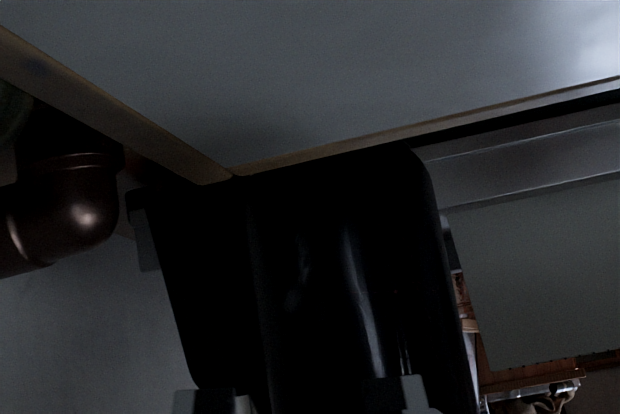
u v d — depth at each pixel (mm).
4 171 532
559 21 277
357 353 412
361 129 348
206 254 551
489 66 305
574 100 542
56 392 595
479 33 275
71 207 426
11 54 233
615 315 638
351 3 240
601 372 4757
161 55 251
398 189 436
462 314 1724
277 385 434
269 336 439
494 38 281
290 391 425
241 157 356
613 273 634
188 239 555
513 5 260
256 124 321
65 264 647
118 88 268
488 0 253
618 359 4710
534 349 657
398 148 450
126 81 264
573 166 535
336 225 425
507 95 338
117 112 285
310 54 269
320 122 331
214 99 290
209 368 538
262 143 343
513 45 290
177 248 555
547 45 295
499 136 542
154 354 772
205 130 318
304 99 305
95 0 215
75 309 647
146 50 246
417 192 443
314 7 239
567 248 639
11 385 544
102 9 220
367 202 428
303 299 424
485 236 652
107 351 683
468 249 657
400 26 260
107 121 290
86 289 671
